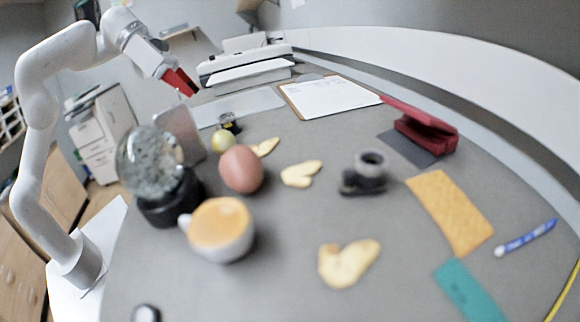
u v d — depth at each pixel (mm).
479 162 243
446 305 114
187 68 2252
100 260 319
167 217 230
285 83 707
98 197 1810
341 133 376
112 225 431
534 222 129
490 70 189
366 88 555
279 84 708
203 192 285
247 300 159
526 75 133
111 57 325
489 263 126
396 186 247
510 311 74
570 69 67
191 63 2237
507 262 115
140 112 2320
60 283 239
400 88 457
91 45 244
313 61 968
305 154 339
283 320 140
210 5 1934
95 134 1603
